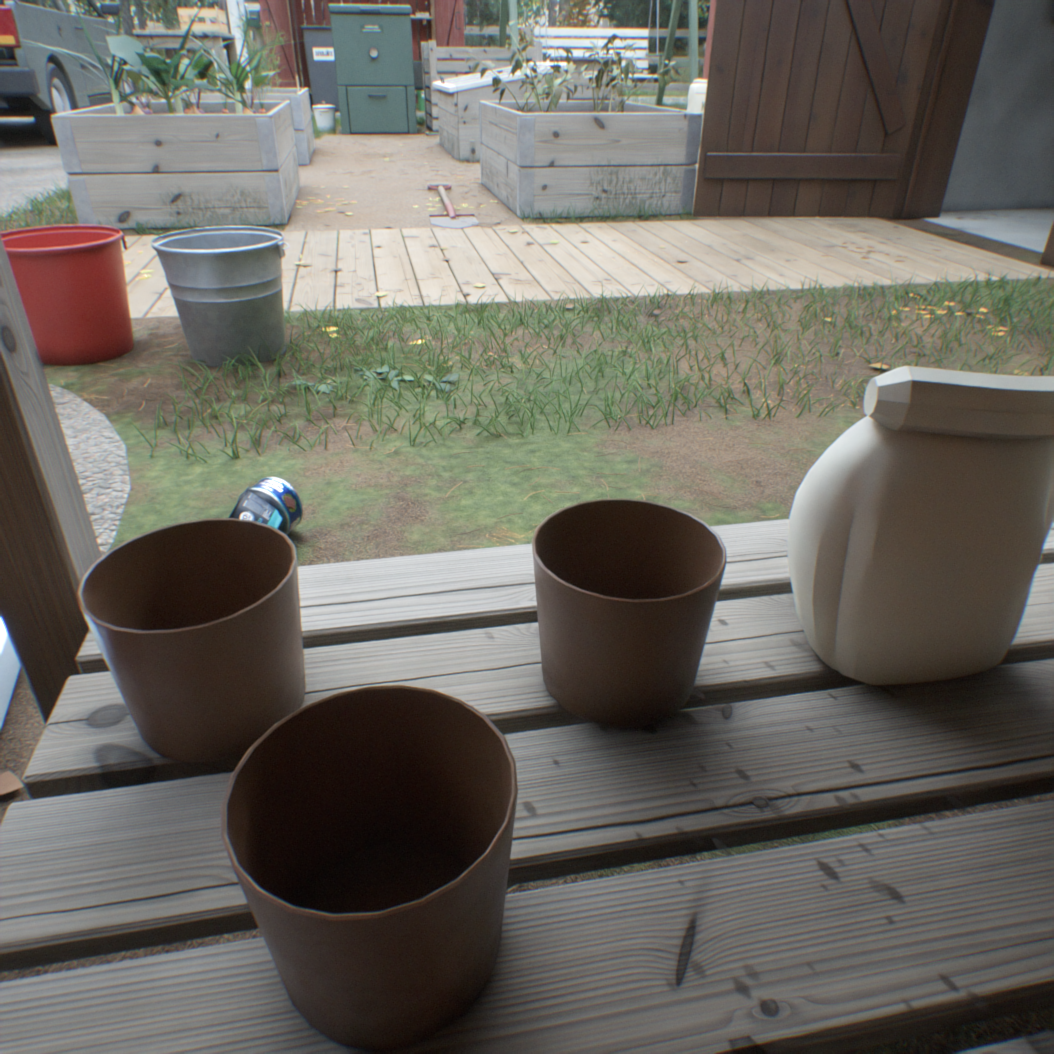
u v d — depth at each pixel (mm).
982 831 432
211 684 436
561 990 356
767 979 361
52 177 4568
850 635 517
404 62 7121
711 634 580
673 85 11595
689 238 3119
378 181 4519
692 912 389
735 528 711
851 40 3166
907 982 360
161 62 3006
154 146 3075
